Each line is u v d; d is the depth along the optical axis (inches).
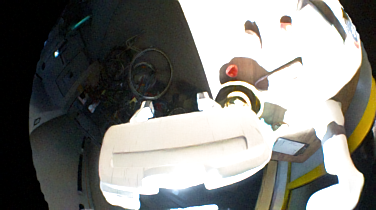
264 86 11.68
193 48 41.53
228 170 2.56
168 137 3.63
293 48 6.44
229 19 7.61
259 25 6.75
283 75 9.12
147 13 29.35
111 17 28.26
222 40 9.98
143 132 3.70
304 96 9.37
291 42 6.11
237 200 198.43
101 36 43.47
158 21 33.11
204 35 10.21
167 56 48.35
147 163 3.05
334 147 4.46
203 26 9.26
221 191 226.57
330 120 5.99
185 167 2.58
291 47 6.51
